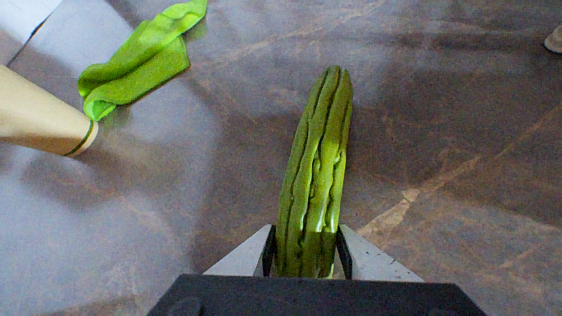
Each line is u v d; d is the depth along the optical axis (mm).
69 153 234
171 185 178
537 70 125
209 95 212
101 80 276
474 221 106
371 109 149
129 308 145
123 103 249
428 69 148
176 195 172
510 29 141
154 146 206
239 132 179
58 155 255
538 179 104
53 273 179
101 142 237
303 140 115
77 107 290
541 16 138
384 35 173
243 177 159
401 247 111
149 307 140
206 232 150
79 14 471
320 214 96
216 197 159
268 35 222
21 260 199
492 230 102
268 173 154
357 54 173
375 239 116
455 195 113
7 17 499
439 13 164
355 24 188
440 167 120
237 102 195
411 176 123
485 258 99
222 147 178
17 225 223
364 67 166
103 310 150
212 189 163
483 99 128
